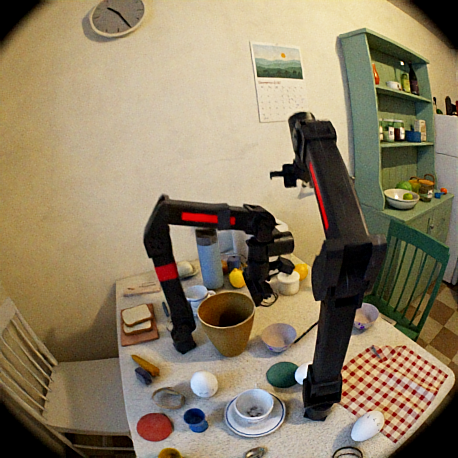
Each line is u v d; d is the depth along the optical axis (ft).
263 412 1.544
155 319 2.826
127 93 3.058
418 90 4.404
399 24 4.305
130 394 1.808
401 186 4.718
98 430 2.073
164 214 1.809
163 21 2.850
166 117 3.360
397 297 4.660
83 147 3.058
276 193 4.333
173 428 1.491
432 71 5.276
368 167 4.409
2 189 2.694
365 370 1.739
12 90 2.327
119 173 3.356
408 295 4.933
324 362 1.266
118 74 2.919
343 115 4.392
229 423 1.480
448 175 4.906
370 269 0.997
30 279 3.203
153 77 3.111
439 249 2.618
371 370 1.716
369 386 1.565
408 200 4.002
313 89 4.012
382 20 4.083
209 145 3.700
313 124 1.360
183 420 1.569
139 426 1.472
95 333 3.870
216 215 1.959
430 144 4.796
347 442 1.145
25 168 2.784
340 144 4.547
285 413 1.546
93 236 3.455
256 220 2.033
